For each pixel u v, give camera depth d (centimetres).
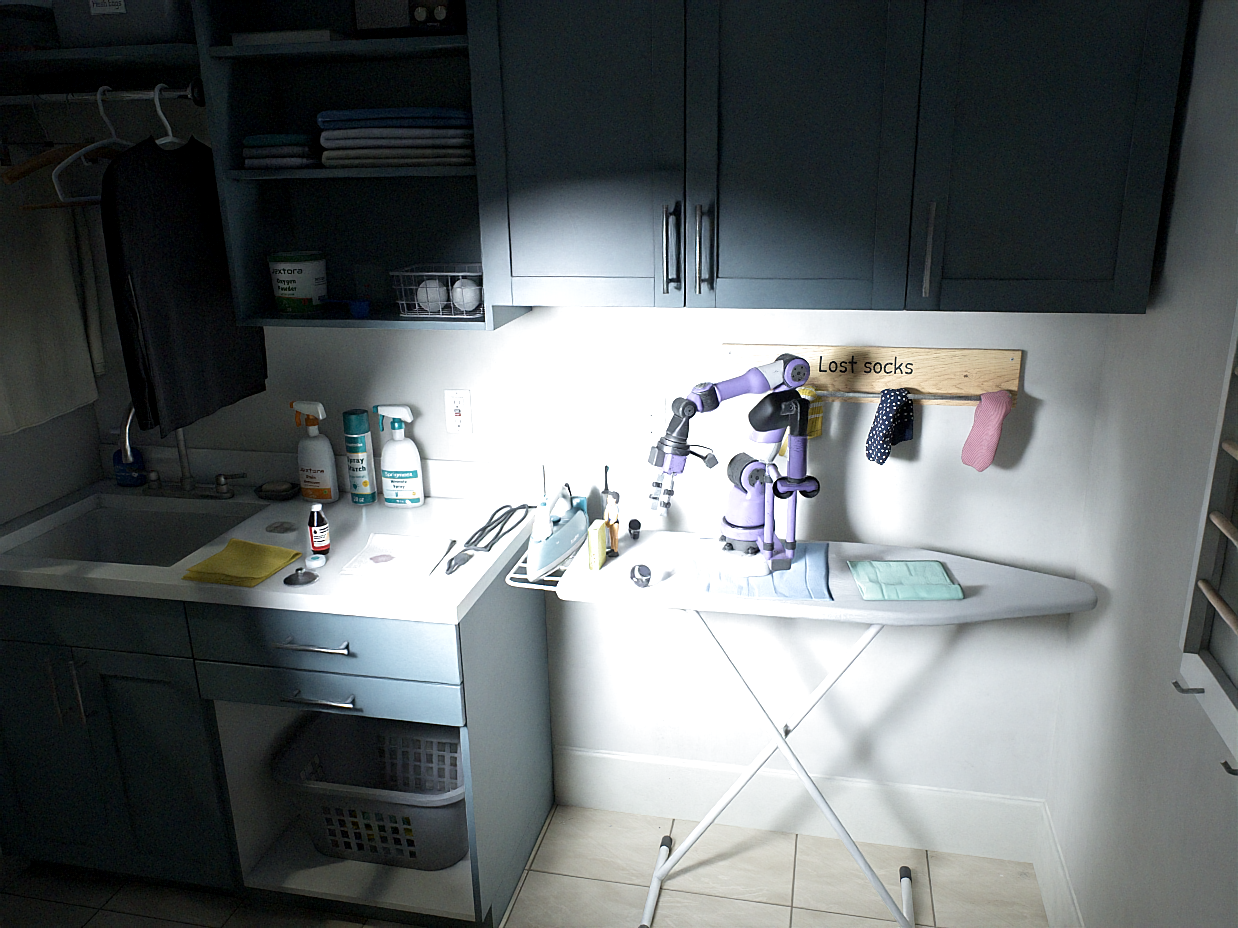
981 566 209.5
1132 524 186.6
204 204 222.4
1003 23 169.1
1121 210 173.9
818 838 261.5
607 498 215.4
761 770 260.9
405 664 202.7
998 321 214.5
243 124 219.5
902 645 242.1
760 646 250.5
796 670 250.4
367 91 227.2
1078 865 213.1
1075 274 178.6
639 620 255.8
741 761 262.0
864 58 175.4
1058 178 174.5
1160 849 163.4
